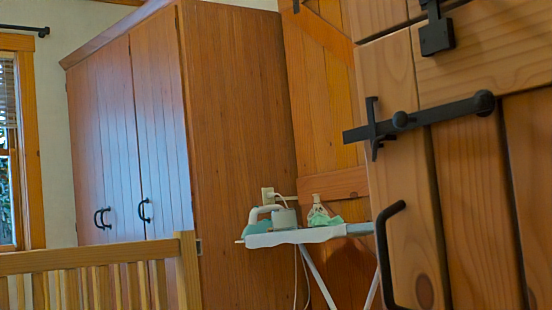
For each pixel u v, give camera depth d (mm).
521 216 769
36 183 4089
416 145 878
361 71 954
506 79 772
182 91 3179
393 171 910
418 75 873
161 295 1607
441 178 858
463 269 834
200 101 3192
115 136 3706
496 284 797
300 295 3381
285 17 3481
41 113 4186
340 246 3180
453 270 846
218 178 3195
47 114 4208
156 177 3370
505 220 786
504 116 785
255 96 3387
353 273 3139
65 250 1481
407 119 846
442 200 857
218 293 3106
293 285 3364
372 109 921
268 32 3493
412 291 888
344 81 3164
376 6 929
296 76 3423
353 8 964
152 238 3410
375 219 939
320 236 2558
